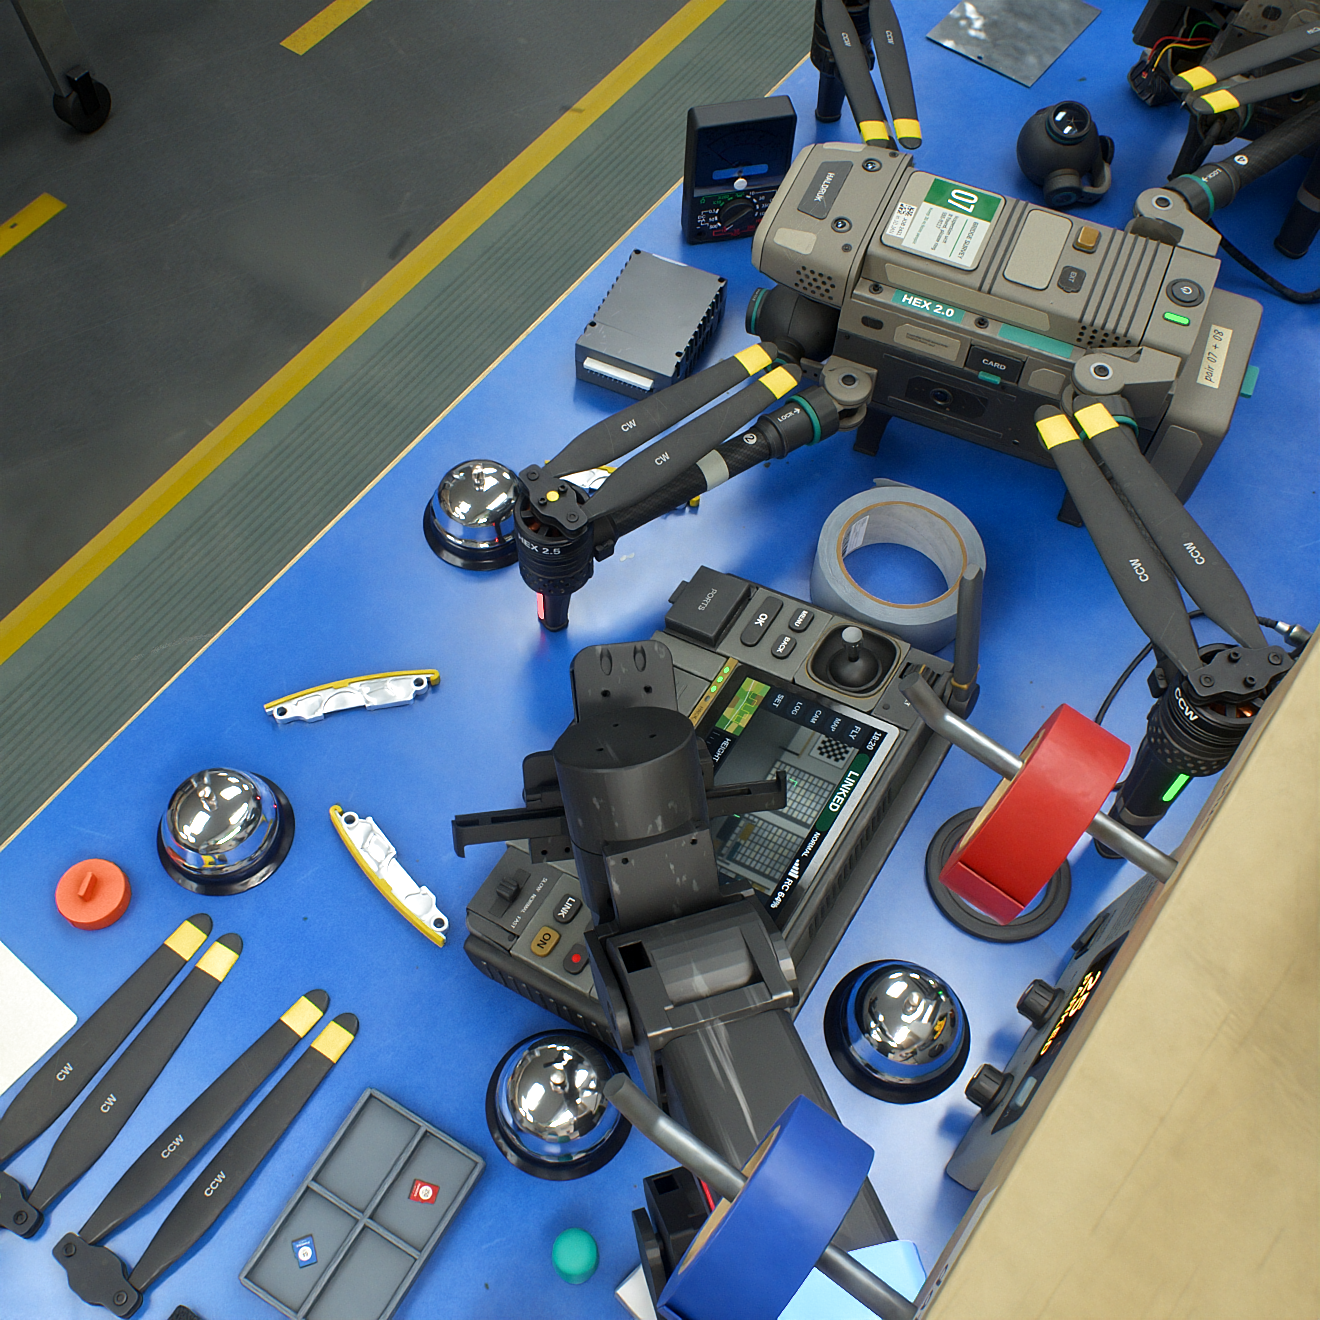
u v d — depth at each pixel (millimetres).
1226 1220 270
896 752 882
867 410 1051
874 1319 465
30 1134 833
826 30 1117
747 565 1035
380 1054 862
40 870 917
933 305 947
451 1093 851
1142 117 1268
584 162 2323
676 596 966
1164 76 1187
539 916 854
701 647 952
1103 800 344
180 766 954
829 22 1120
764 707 913
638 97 2399
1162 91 1200
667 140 2350
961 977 888
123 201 2276
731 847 860
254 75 2422
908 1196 825
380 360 2117
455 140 2350
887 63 1099
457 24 2490
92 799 941
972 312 944
